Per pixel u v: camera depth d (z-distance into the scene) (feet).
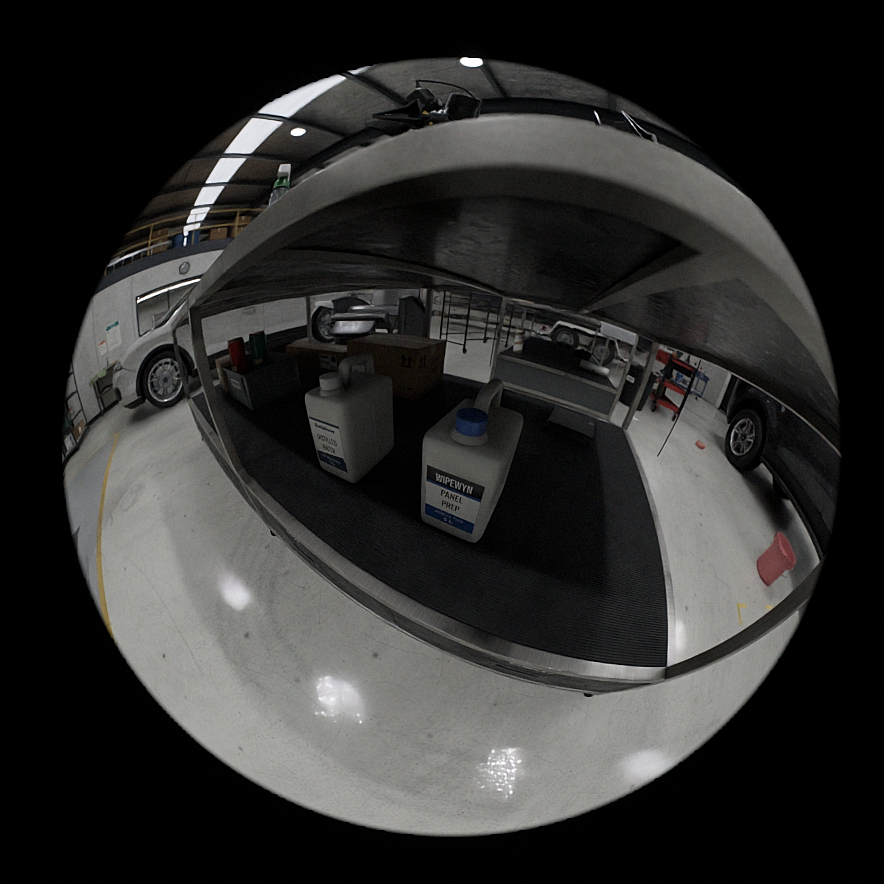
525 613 1.096
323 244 0.621
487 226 0.479
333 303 5.878
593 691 1.008
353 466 1.684
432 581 1.241
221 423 1.410
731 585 1.594
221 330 5.593
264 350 3.035
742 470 4.764
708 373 17.227
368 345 2.993
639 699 0.887
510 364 6.410
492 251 0.771
